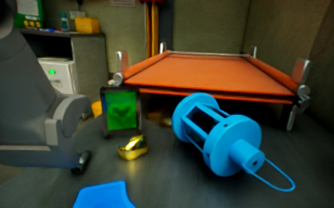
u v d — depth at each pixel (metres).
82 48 2.005
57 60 2.054
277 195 0.343
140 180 0.362
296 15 0.965
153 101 0.769
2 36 0.155
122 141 0.485
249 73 0.780
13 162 0.255
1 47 0.155
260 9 1.636
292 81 0.559
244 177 0.381
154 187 0.347
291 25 1.002
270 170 0.404
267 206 0.321
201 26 2.209
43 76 0.200
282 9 1.151
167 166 0.401
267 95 0.585
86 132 0.522
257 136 0.373
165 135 0.519
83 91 2.081
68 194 0.329
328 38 0.707
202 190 0.345
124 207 0.301
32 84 0.185
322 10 0.773
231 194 0.340
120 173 0.378
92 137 0.499
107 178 0.365
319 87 0.713
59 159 0.250
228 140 0.339
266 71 0.771
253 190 0.351
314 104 0.731
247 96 0.569
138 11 2.263
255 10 1.808
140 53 2.428
